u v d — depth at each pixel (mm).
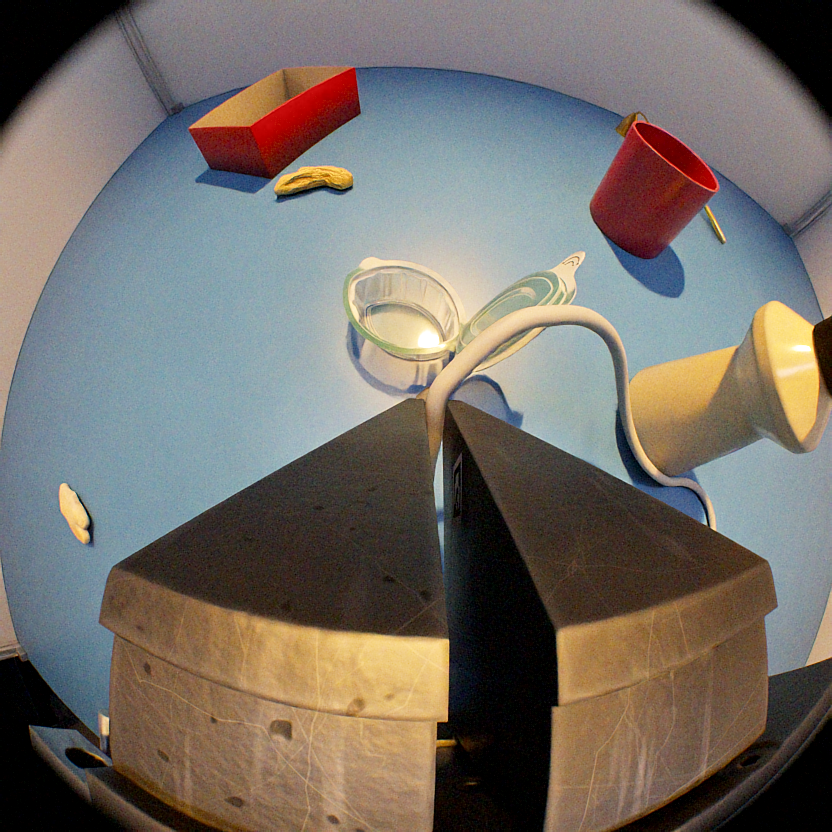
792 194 187
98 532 165
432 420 96
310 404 187
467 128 245
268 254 209
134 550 165
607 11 105
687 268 216
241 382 189
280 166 224
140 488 174
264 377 190
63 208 195
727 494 176
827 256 178
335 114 225
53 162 125
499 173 228
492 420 74
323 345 194
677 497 177
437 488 179
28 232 146
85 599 150
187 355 193
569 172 234
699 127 219
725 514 173
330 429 184
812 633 125
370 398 188
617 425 186
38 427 180
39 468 172
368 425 64
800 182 149
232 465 179
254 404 187
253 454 181
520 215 218
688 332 202
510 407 188
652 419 150
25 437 177
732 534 169
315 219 215
